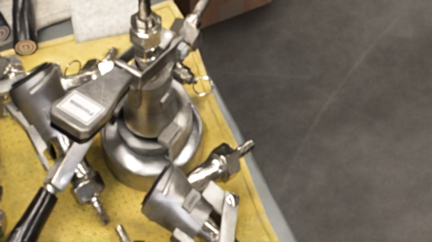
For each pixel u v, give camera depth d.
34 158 1.088
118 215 1.054
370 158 2.239
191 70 1.143
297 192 2.198
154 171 1.058
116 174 1.068
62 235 1.043
